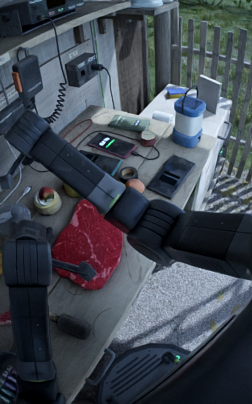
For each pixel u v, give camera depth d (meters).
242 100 2.666
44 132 0.460
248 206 1.832
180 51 1.465
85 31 0.912
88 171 0.466
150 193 0.802
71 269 0.434
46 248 0.366
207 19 5.258
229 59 1.341
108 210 0.473
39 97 0.837
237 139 1.732
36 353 0.359
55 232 0.740
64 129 1.039
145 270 0.653
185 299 1.464
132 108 1.536
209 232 0.360
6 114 0.708
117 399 0.940
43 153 0.452
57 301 0.614
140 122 0.999
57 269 0.649
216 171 1.690
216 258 0.334
